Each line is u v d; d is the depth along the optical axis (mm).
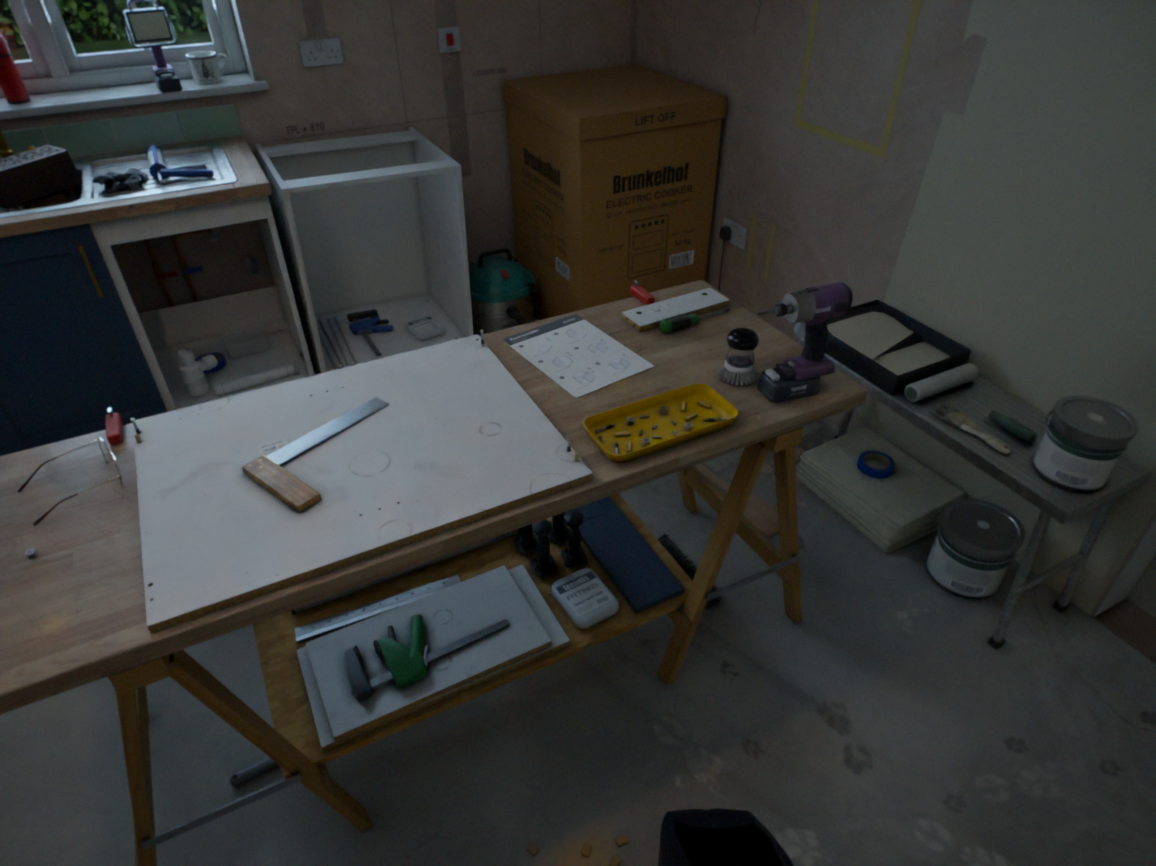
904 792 1680
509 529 1273
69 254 2185
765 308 2954
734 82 2744
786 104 2544
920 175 2155
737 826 1339
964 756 1747
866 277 2445
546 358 1656
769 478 2549
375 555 1184
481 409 1474
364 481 1303
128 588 1136
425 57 2882
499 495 1270
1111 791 1677
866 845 1590
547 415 1487
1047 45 1750
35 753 1776
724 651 1988
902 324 2303
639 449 1352
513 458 1350
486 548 1956
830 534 2332
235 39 2704
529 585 1830
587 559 1898
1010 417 1972
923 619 2065
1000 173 1940
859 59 2229
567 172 2757
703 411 1485
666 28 3011
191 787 1706
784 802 1665
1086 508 1716
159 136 2611
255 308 3044
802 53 2418
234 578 1127
